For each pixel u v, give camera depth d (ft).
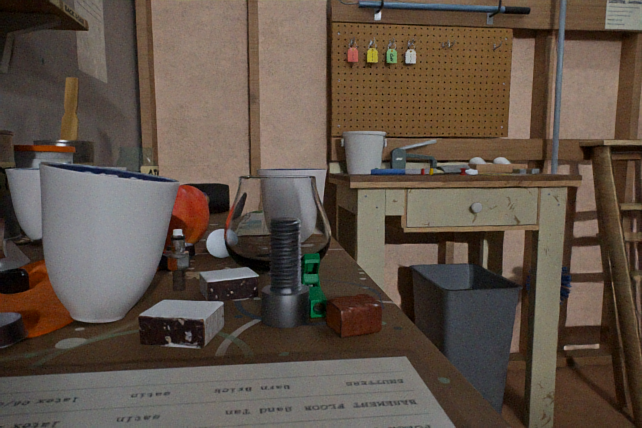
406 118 5.915
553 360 5.073
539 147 6.204
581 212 6.774
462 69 5.936
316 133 6.144
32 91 3.068
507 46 5.978
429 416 0.557
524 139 6.164
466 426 0.542
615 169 6.682
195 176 6.005
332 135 5.817
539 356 5.045
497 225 4.845
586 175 6.716
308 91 6.067
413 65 5.848
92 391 0.620
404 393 0.612
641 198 6.872
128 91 5.257
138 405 0.584
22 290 1.104
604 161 5.875
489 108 6.042
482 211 4.771
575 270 6.869
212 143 5.985
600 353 6.869
